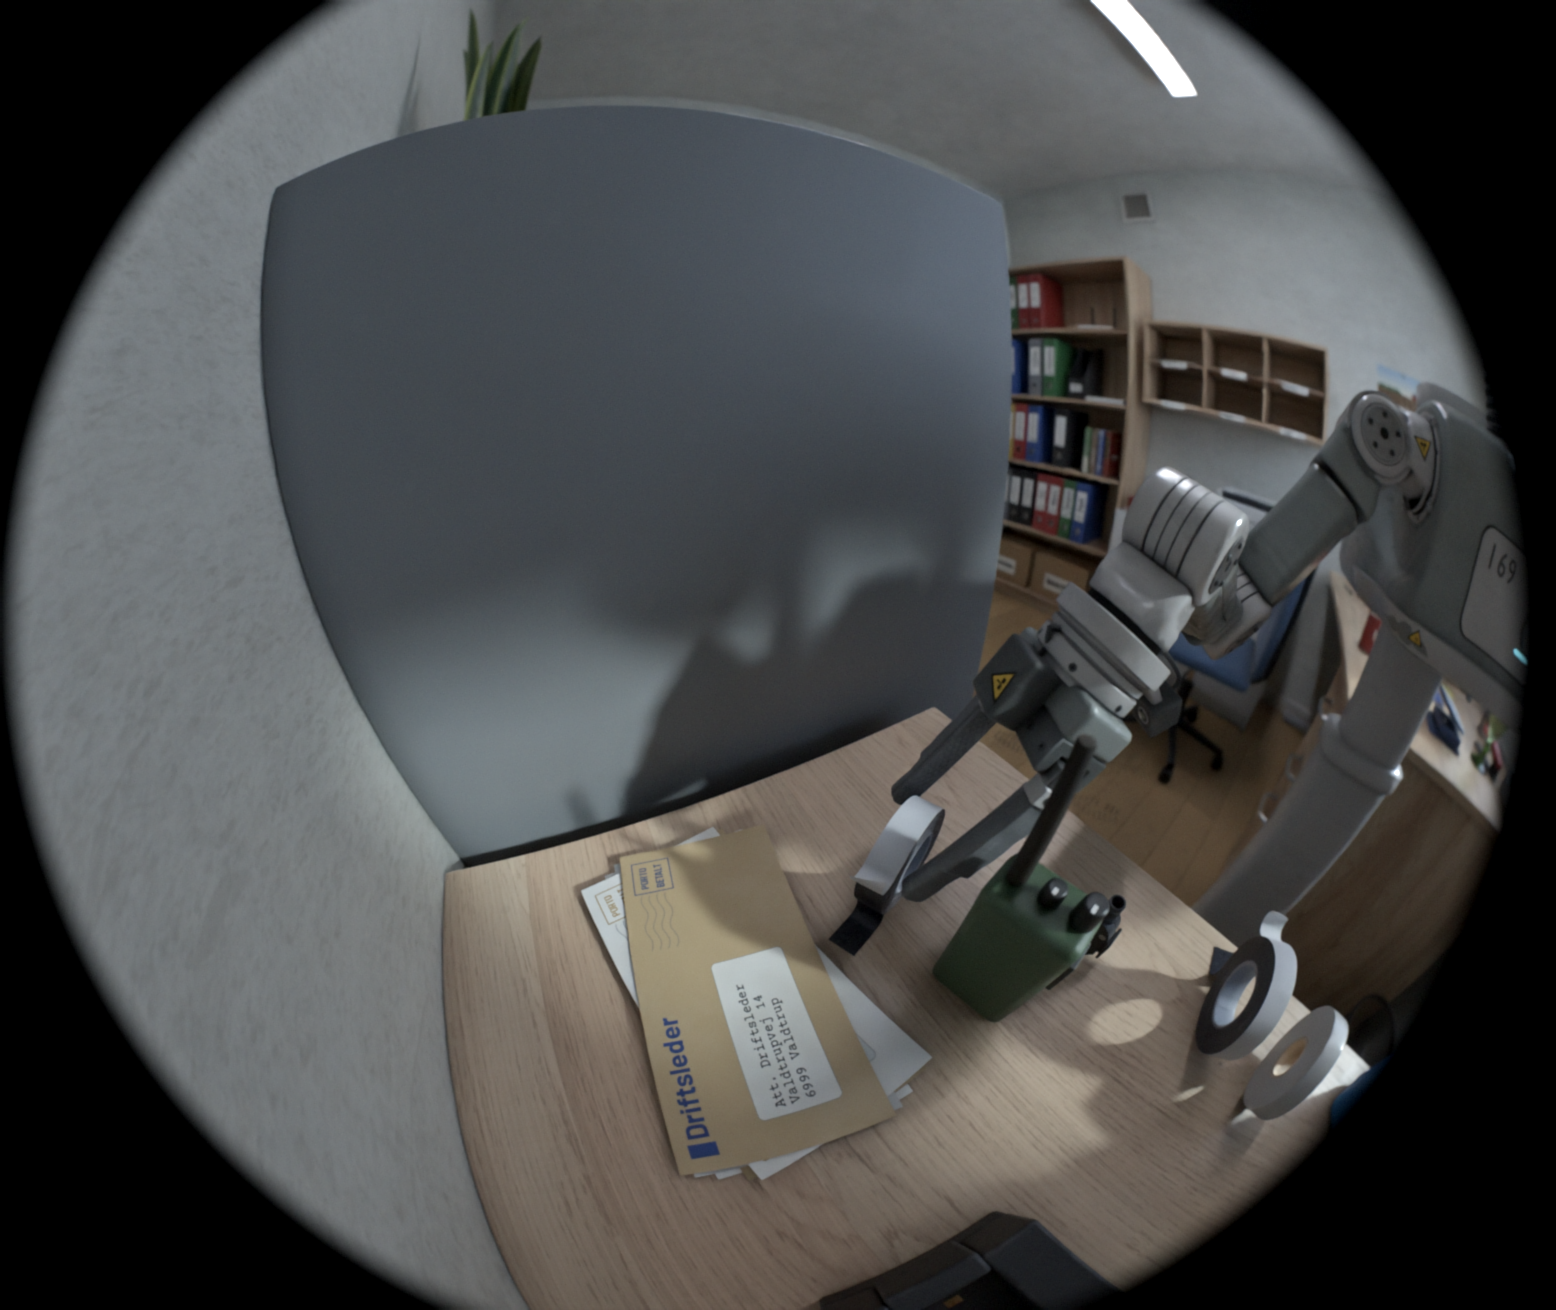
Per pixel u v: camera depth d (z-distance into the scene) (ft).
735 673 1.206
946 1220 0.211
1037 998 0.581
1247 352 3.164
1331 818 0.682
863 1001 0.642
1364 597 0.528
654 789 1.247
